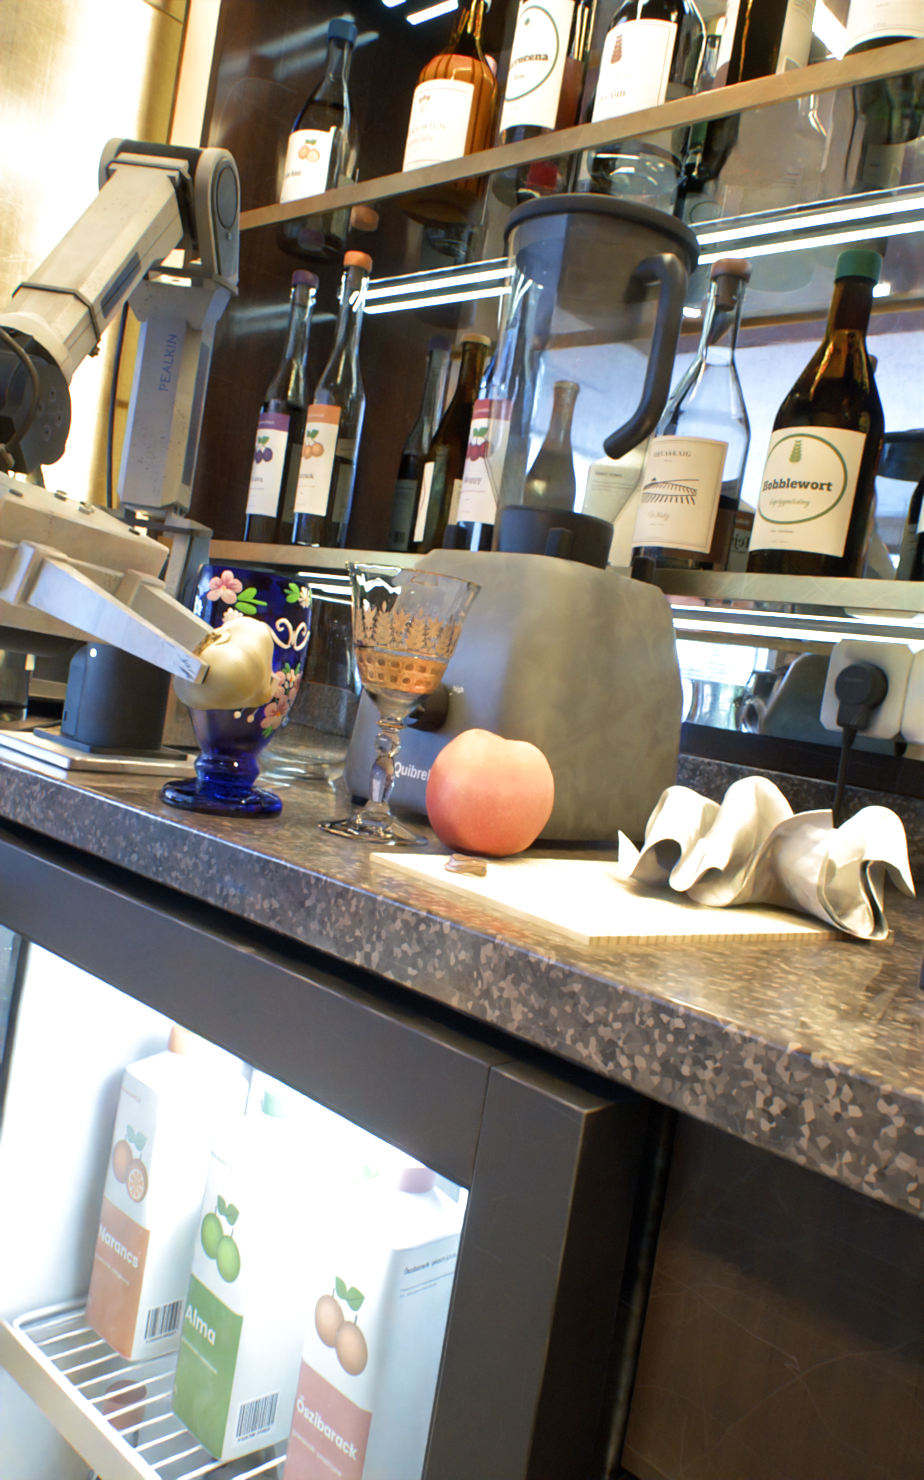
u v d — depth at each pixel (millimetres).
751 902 677
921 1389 399
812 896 629
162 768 859
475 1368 474
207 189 814
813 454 893
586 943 510
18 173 1463
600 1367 482
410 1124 509
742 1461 440
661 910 608
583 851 826
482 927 510
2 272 1467
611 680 823
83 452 1576
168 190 796
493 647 794
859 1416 412
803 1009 460
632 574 894
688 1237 462
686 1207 463
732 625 1098
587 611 806
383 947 547
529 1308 458
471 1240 481
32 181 1477
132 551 597
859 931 642
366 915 557
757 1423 437
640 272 813
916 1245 403
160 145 828
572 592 796
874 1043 426
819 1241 426
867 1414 410
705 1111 427
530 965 486
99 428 1587
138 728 882
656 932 544
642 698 853
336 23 1402
